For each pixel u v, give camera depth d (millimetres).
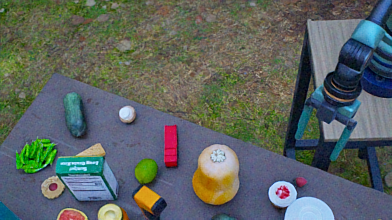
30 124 1360
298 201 1037
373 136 1177
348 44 779
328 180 1152
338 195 1129
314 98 881
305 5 2592
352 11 2524
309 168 1175
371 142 1200
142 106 1339
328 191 1138
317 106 886
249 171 1193
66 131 1330
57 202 1221
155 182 1213
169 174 1219
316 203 1029
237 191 1170
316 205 1027
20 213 1219
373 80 1207
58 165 1078
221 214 1096
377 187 1865
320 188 1145
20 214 1217
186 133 1274
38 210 1216
